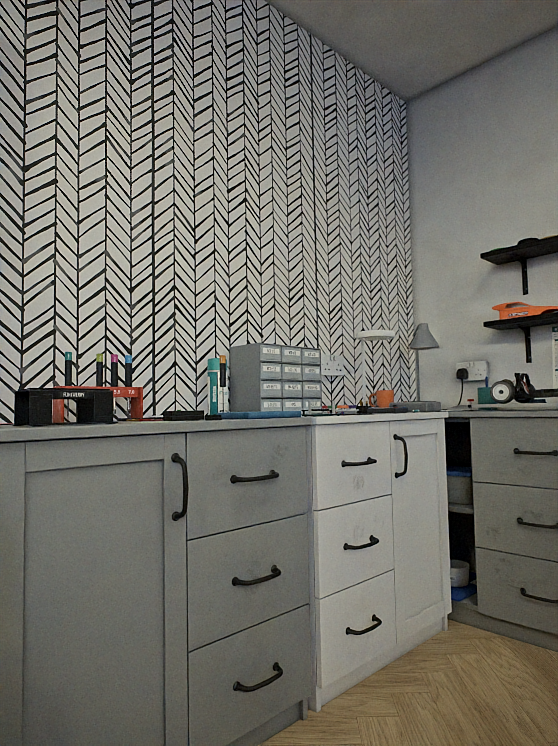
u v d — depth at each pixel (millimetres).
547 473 1765
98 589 1015
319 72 2249
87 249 1472
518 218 2298
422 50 2339
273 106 2036
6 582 895
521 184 2293
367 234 2428
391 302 2536
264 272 1950
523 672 1629
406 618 1741
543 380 2202
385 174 2564
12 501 910
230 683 1213
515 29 2219
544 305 2208
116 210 1542
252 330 1891
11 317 1321
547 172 2215
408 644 1782
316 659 1445
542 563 1768
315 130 2207
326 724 1382
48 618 948
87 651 994
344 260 2295
